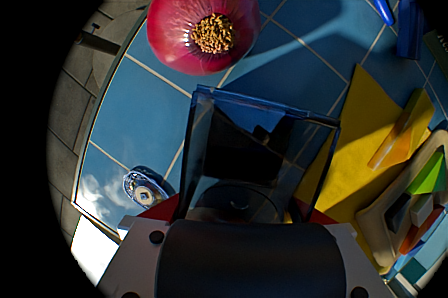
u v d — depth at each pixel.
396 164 0.193
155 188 0.161
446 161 0.195
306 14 0.139
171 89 0.144
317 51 0.150
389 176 0.196
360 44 0.152
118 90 0.136
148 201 0.159
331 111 0.167
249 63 0.147
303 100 0.161
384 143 0.177
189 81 0.144
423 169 0.186
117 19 0.599
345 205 0.198
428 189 0.182
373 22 0.146
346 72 0.158
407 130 0.164
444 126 0.195
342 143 0.176
